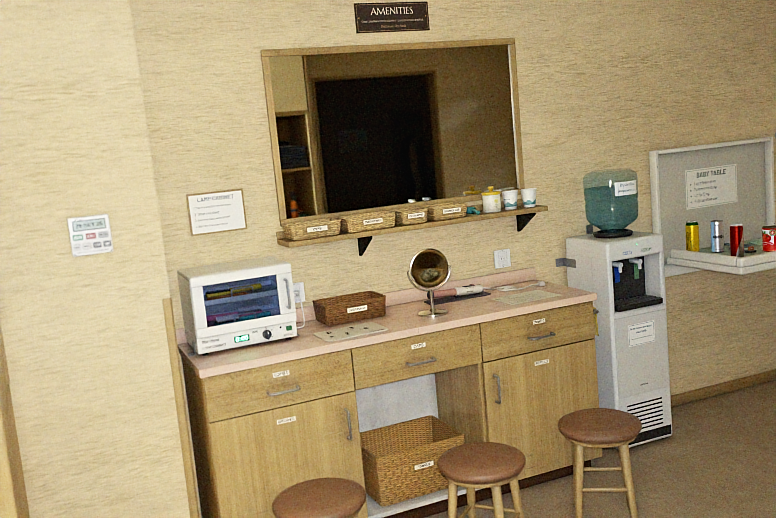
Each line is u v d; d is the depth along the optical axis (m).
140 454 2.942
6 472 2.110
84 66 2.749
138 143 2.839
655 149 4.165
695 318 4.375
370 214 3.550
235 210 3.336
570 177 3.978
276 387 3.003
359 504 2.669
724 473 3.534
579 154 3.986
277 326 3.150
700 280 4.364
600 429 3.068
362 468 3.173
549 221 3.955
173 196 3.244
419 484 3.352
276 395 2.970
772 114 4.451
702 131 4.273
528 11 3.799
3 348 2.700
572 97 3.939
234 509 2.984
